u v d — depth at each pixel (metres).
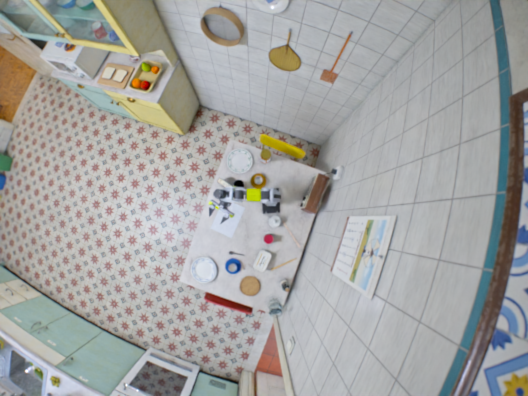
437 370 0.324
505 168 0.331
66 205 2.269
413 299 0.475
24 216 2.214
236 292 1.548
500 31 0.376
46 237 2.207
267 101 1.932
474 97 0.453
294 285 1.589
